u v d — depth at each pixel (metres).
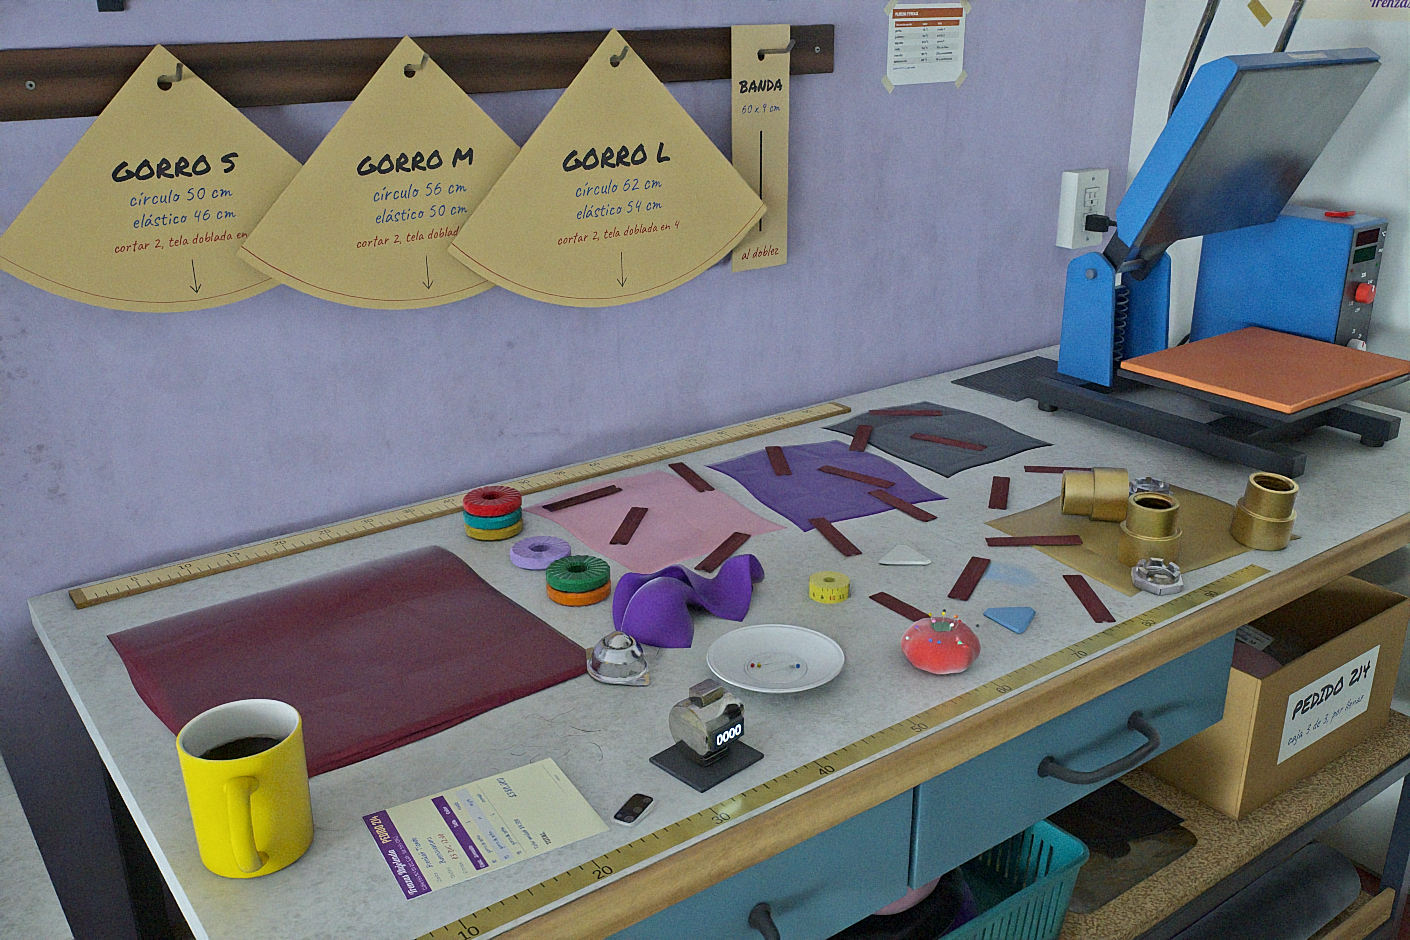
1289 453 1.517
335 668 1.124
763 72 1.590
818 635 1.148
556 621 1.212
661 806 0.941
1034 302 2.085
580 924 0.840
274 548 1.356
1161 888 1.473
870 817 1.019
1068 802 1.195
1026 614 1.212
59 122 1.178
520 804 0.941
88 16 1.167
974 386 1.894
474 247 1.386
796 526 1.421
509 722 1.048
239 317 1.328
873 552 1.355
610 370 1.625
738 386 1.760
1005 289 2.033
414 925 0.823
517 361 1.541
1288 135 1.586
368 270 1.341
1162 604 1.240
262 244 1.268
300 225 1.285
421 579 1.277
